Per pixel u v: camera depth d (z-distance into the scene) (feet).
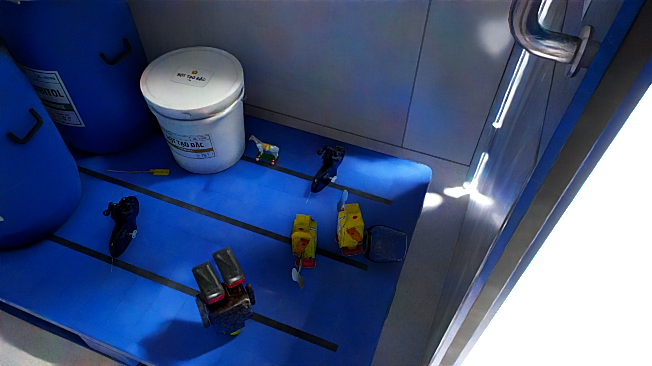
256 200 4.358
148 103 3.954
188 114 3.840
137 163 4.630
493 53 3.890
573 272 4.479
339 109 4.976
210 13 4.684
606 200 5.039
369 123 4.962
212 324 3.306
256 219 4.221
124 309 3.662
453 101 4.375
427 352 3.442
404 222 4.219
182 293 3.754
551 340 4.054
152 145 4.789
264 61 4.878
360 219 3.745
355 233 3.720
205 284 2.936
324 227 4.173
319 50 4.519
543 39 1.408
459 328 2.402
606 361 3.945
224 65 4.219
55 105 4.147
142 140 4.832
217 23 4.743
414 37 4.050
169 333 3.545
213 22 4.753
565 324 4.147
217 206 4.308
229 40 4.847
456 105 4.395
